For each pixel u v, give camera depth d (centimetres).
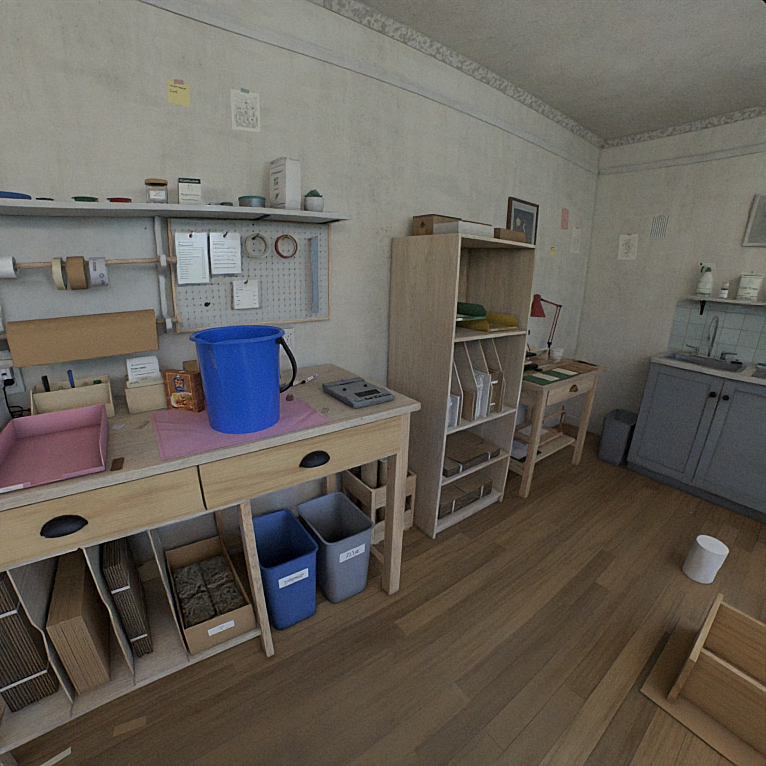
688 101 194.8
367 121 157.5
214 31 114.0
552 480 247.9
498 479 223.6
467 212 207.2
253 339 93.7
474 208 209.5
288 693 112.3
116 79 103.0
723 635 118.5
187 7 106.7
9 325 95.3
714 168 217.2
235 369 95.4
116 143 108.2
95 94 101.1
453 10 137.8
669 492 228.0
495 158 208.9
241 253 141.6
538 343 286.0
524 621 141.0
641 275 269.0
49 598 93.9
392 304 190.0
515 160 219.3
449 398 169.1
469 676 119.3
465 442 217.9
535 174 233.9
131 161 112.3
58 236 105.2
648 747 95.2
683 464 222.0
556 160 243.8
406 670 122.0
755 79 168.7
